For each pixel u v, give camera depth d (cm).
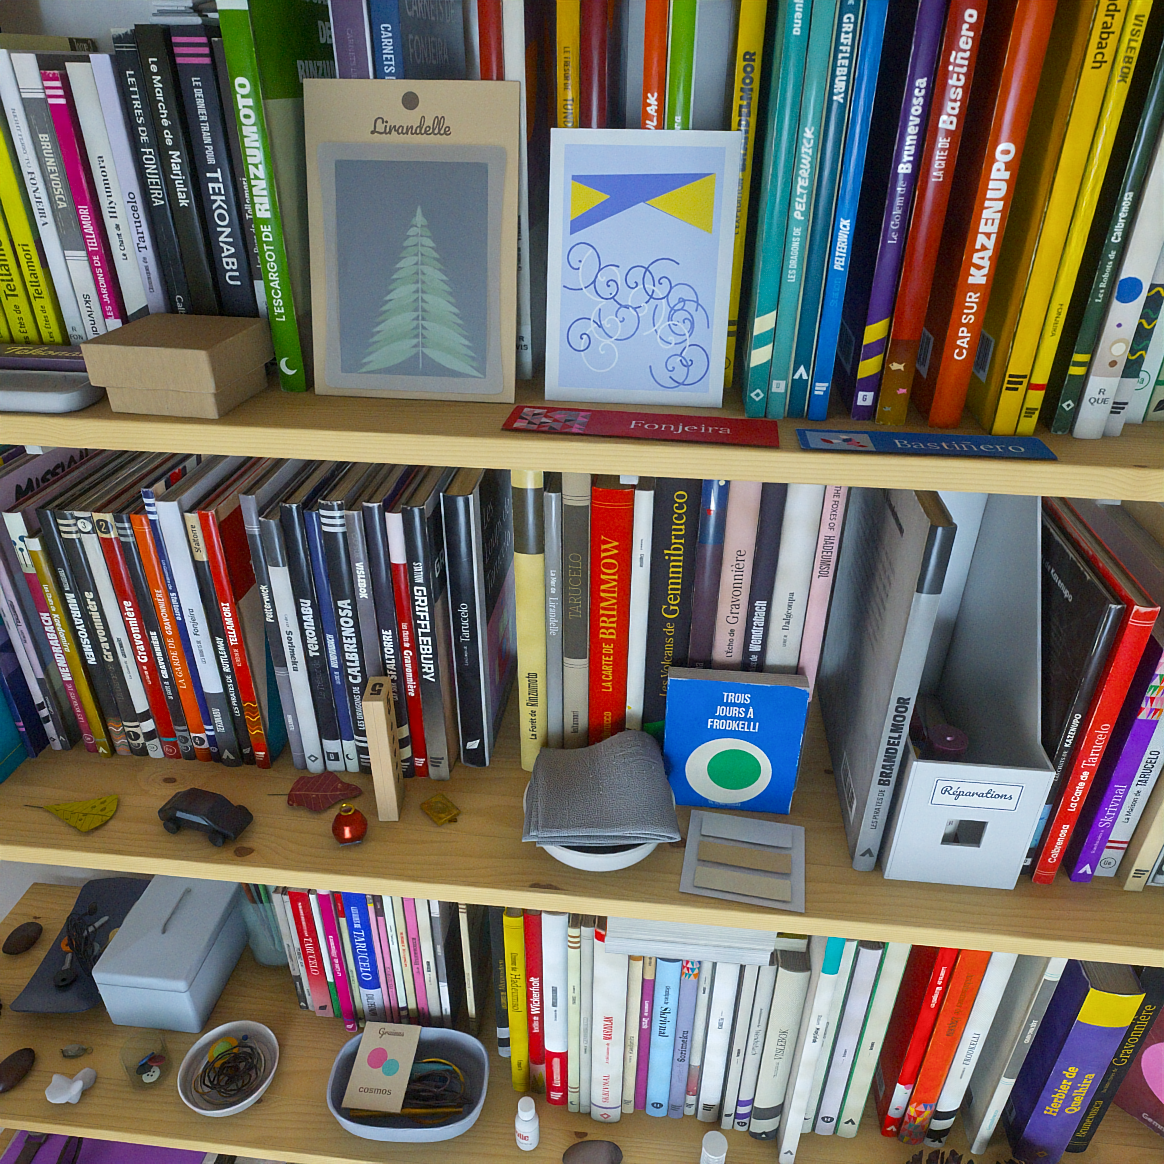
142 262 53.3
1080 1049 77.6
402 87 48.7
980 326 46.7
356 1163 86.6
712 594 65.5
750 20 45.8
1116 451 46.8
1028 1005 76.9
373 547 64.2
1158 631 57.8
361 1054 91.3
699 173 49.0
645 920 71.0
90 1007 97.0
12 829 69.8
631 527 63.8
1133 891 65.6
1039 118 44.3
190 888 103.6
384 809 70.3
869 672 65.6
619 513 63.0
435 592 67.0
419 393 52.8
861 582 70.0
